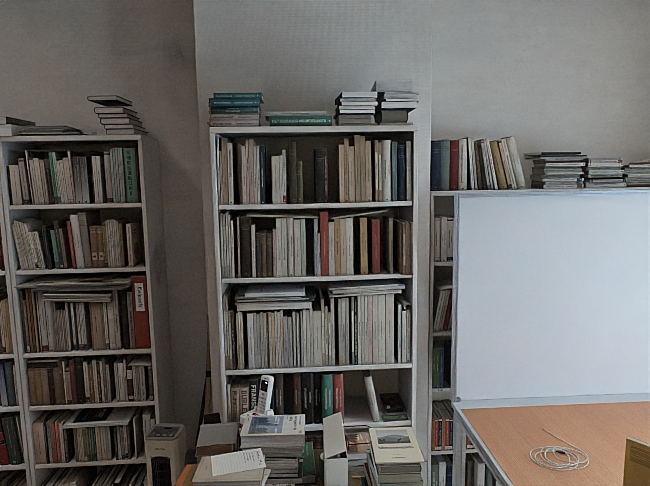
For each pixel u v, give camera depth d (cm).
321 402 209.8
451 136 256.5
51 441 233.3
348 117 193.6
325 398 207.5
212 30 213.5
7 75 238.1
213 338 231.2
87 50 239.1
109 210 246.7
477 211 217.5
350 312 207.1
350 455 184.3
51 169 217.2
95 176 218.9
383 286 202.1
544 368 228.9
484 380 228.0
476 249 219.7
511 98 256.0
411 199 201.1
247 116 189.9
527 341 226.7
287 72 217.9
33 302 224.6
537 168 245.7
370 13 217.0
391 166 197.6
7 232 218.4
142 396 233.4
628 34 255.8
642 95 260.5
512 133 258.4
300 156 219.6
